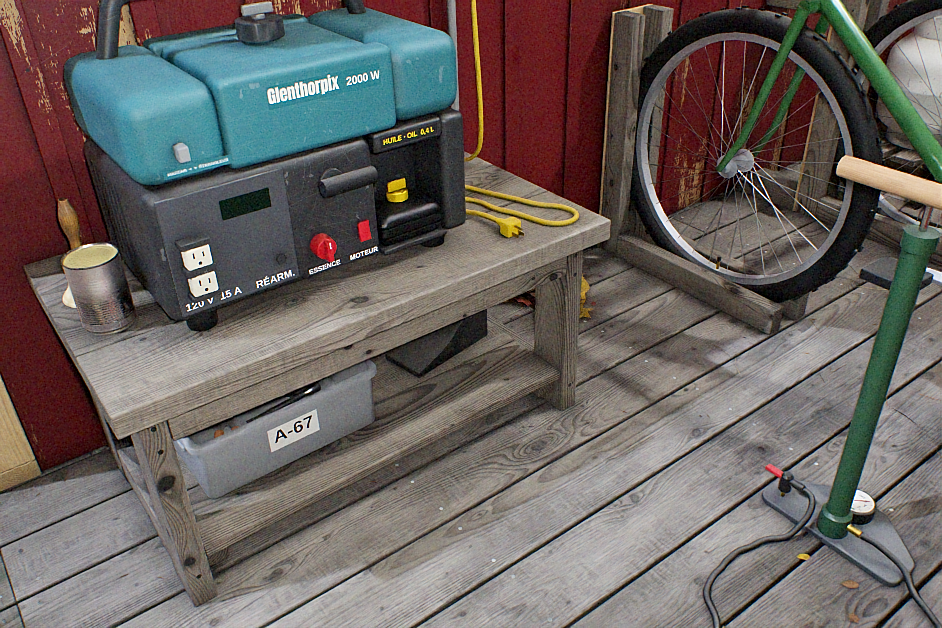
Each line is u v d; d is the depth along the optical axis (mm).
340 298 1215
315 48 1125
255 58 1088
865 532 1330
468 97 1757
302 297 1221
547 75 1867
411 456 1532
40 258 1358
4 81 1219
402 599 1258
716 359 1767
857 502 1354
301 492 1320
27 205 1311
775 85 2430
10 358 1398
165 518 1156
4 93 1226
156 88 977
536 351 1628
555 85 1895
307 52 1109
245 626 1224
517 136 1879
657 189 2294
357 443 1417
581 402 1655
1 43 1196
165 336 1141
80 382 1493
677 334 1867
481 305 1358
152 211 1014
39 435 1488
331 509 1422
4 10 1175
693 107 2239
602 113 2030
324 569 1311
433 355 1590
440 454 1535
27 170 1289
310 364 1190
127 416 1005
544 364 1599
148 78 1010
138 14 1284
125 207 1083
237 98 1017
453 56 1191
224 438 1256
